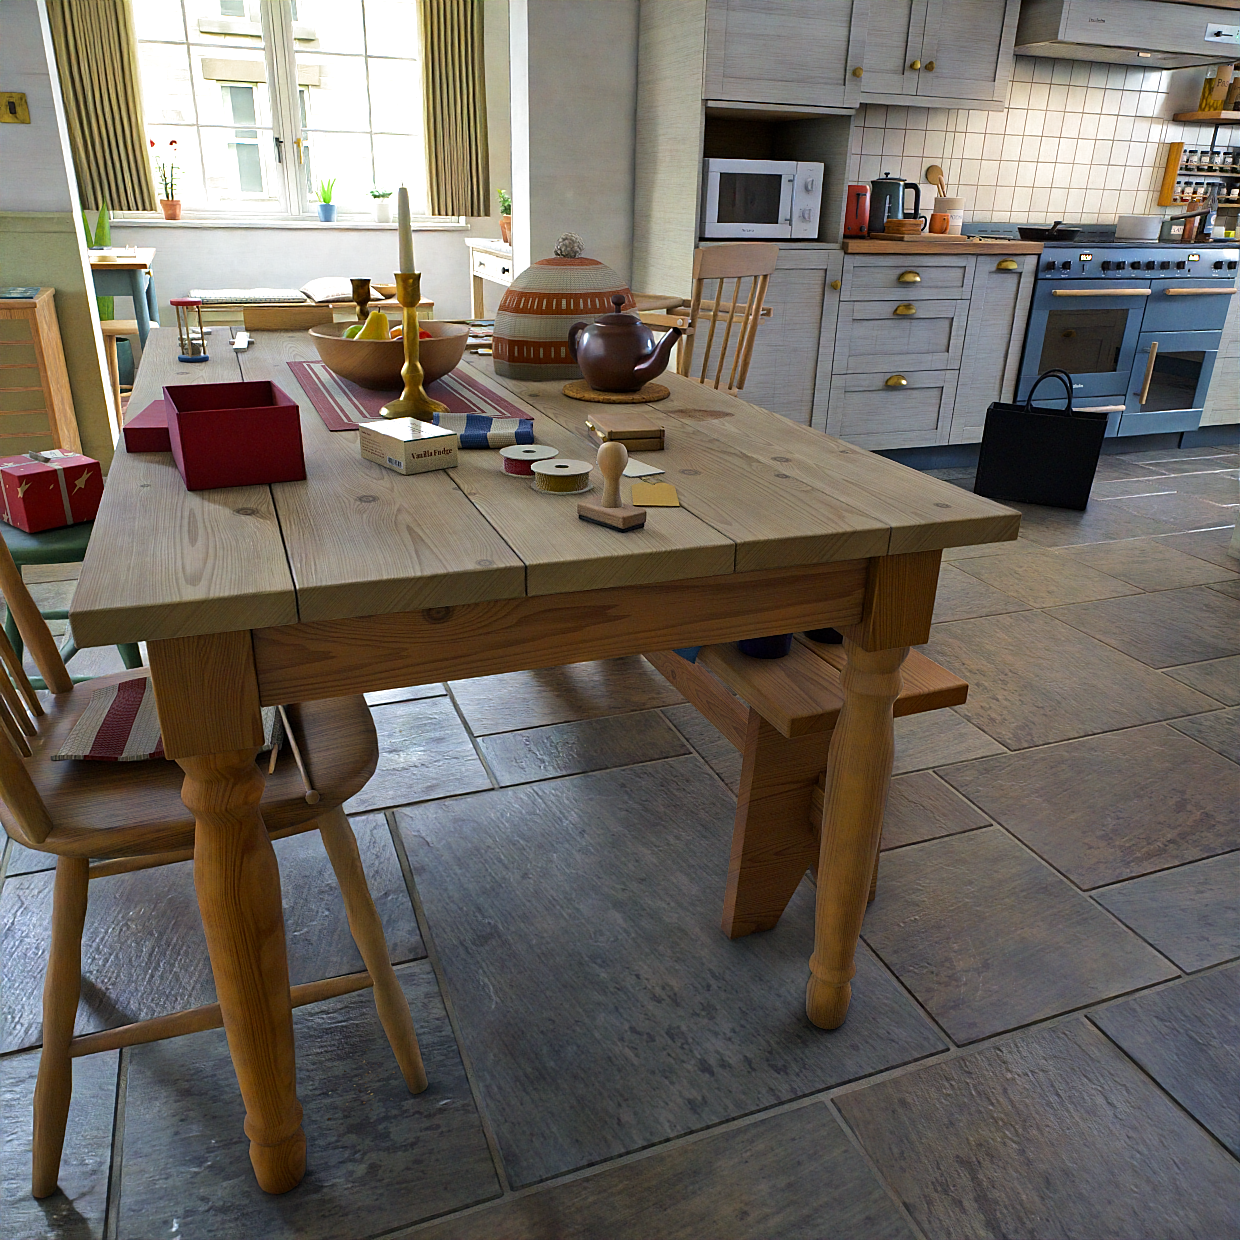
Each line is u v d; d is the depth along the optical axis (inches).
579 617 39.83
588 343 61.31
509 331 66.94
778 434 54.32
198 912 62.71
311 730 48.31
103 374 140.80
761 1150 48.11
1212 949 61.89
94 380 138.17
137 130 203.74
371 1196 45.42
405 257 52.67
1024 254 157.12
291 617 32.36
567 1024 55.06
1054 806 76.07
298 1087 50.79
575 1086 51.27
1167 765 82.03
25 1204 44.66
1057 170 180.37
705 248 97.09
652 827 72.31
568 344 65.34
